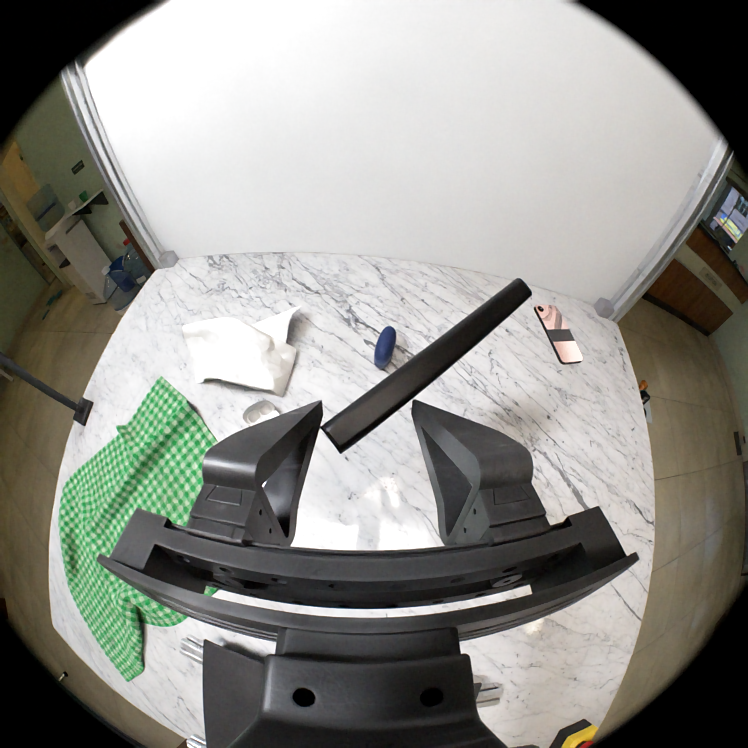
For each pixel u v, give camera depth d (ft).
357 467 1.145
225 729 0.342
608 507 0.964
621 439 1.137
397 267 1.733
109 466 1.069
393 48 0.540
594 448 1.130
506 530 0.186
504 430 1.208
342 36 0.490
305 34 0.468
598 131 0.577
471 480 0.241
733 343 3.296
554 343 1.421
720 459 2.663
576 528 0.172
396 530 1.015
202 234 1.688
